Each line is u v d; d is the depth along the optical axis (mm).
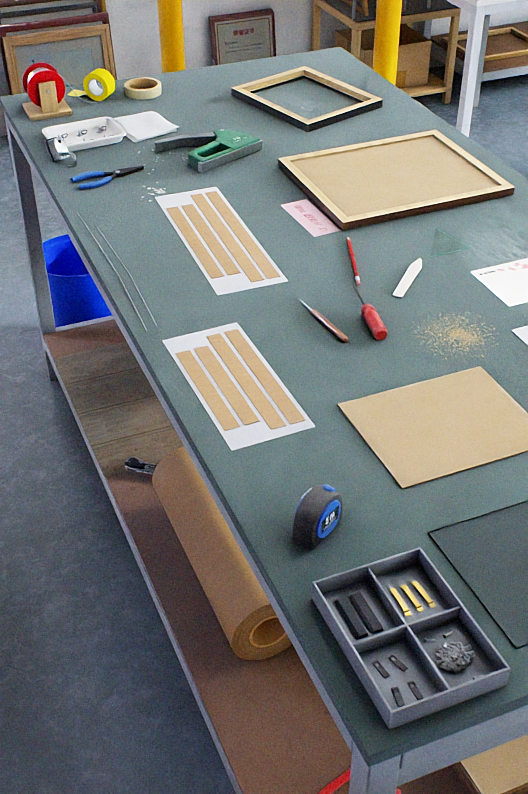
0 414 2908
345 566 1289
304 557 1301
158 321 1736
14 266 3567
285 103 2506
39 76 2382
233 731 1889
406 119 2425
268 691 1958
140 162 2238
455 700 1121
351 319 1740
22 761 2031
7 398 2967
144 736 2075
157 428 2588
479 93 4663
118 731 2084
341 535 1332
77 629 2292
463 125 3743
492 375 1611
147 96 2521
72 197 2105
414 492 1397
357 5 4417
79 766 2022
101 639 2270
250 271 1865
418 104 2498
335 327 1702
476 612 1230
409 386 1584
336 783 1795
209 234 1976
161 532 2297
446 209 2060
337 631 1185
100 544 2501
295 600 1245
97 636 2277
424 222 2016
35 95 2404
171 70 3393
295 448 1471
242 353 1658
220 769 2016
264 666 2004
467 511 1368
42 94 2397
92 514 2584
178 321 1736
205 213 2045
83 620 2313
